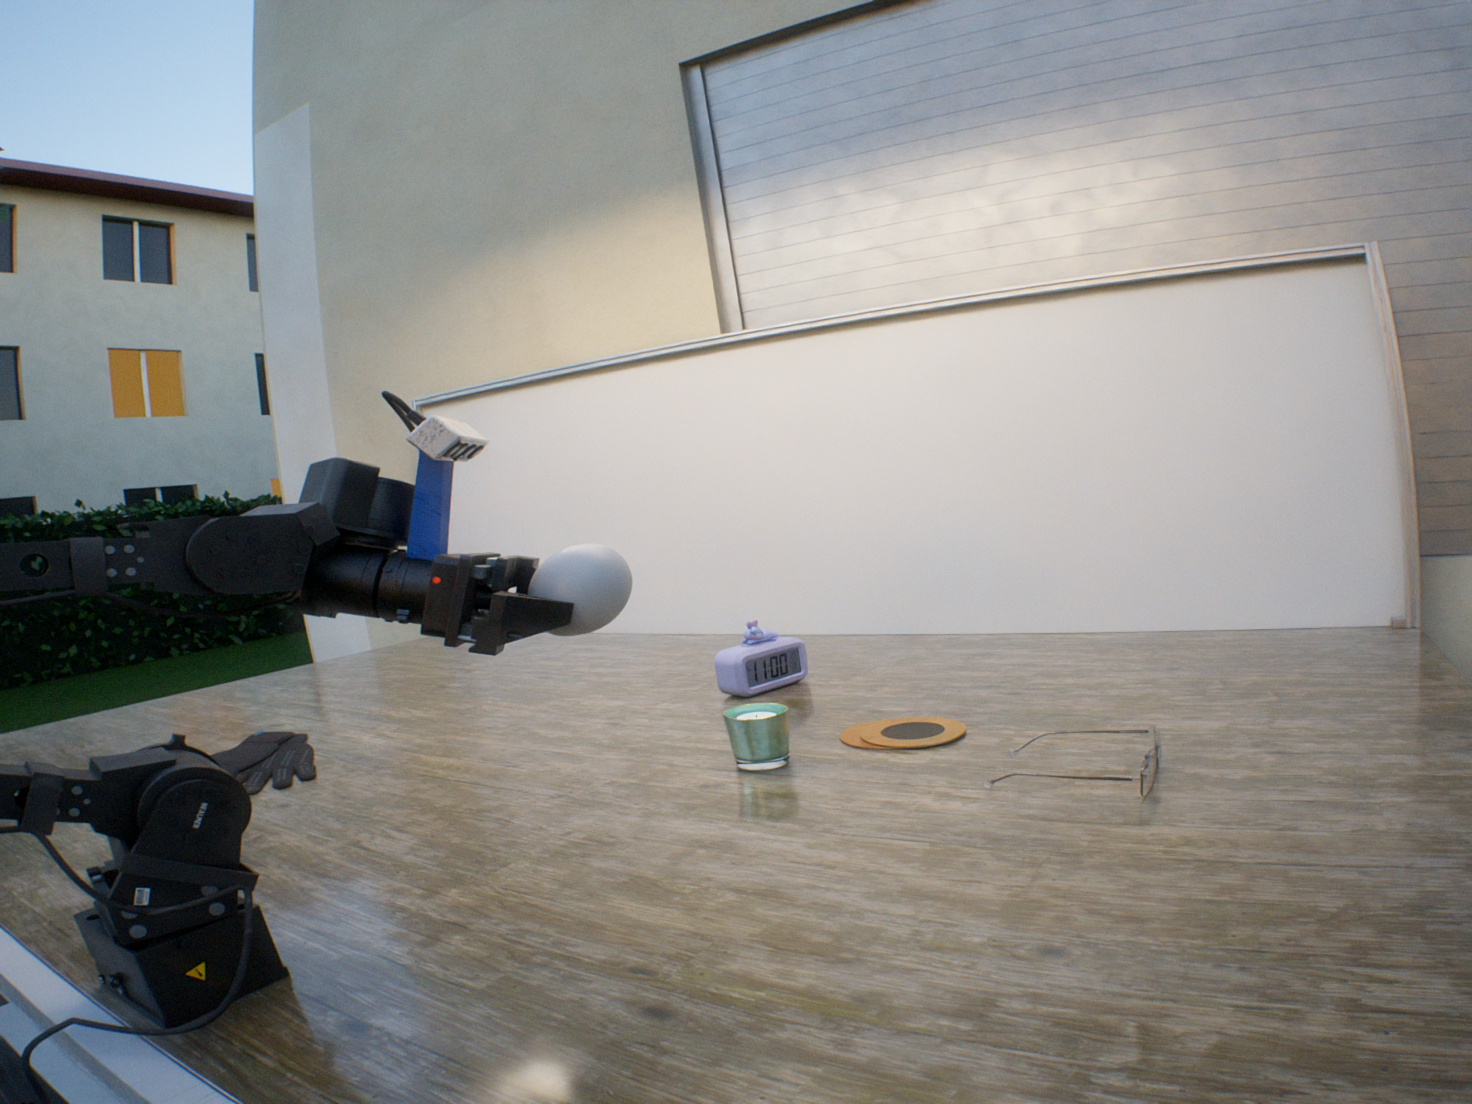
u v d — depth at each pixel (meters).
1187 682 1.007
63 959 0.498
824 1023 0.417
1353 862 0.498
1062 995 0.413
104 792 0.443
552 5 1.734
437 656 1.746
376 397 2.193
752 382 1.604
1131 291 1.254
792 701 1.143
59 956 0.502
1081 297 1.294
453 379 2.040
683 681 1.328
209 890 0.456
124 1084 0.372
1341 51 1.061
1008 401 1.382
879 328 1.468
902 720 0.983
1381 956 0.386
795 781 0.827
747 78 1.572
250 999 0.459
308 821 0.795
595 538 1.841
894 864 0.614
